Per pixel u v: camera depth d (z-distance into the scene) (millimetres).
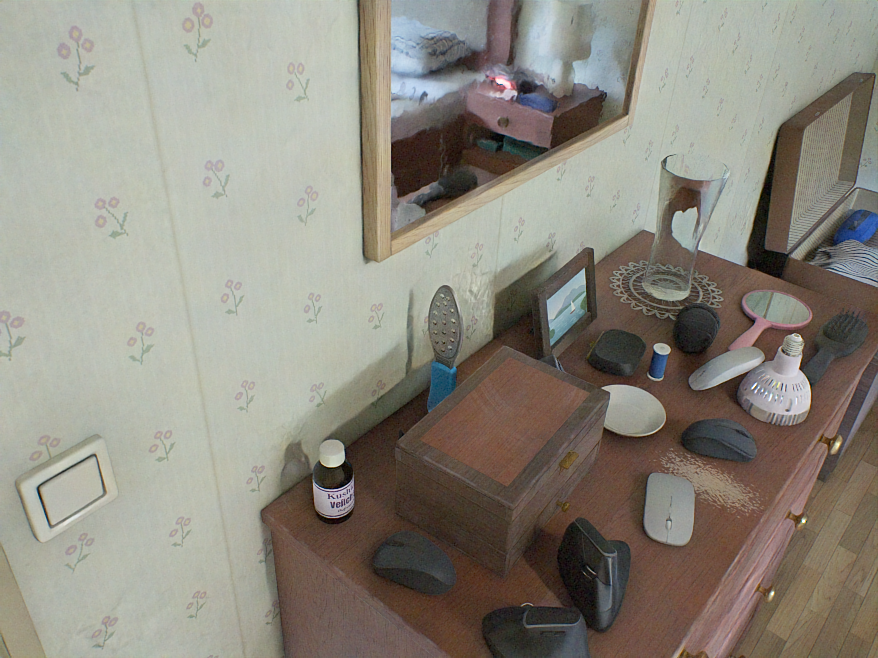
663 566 952
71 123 617
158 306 750
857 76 2458
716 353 1302
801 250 2351
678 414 1176
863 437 2501
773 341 1337
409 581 905
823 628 1941
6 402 668
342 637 1028
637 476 1070
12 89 574
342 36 796
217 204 756
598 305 1403
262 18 714
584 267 1289
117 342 730
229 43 698
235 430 905
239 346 856
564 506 983
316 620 1058
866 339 1353
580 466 1027
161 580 909
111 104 636
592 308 1341
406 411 1155
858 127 2572
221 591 1006
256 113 750
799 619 1958
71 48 595
